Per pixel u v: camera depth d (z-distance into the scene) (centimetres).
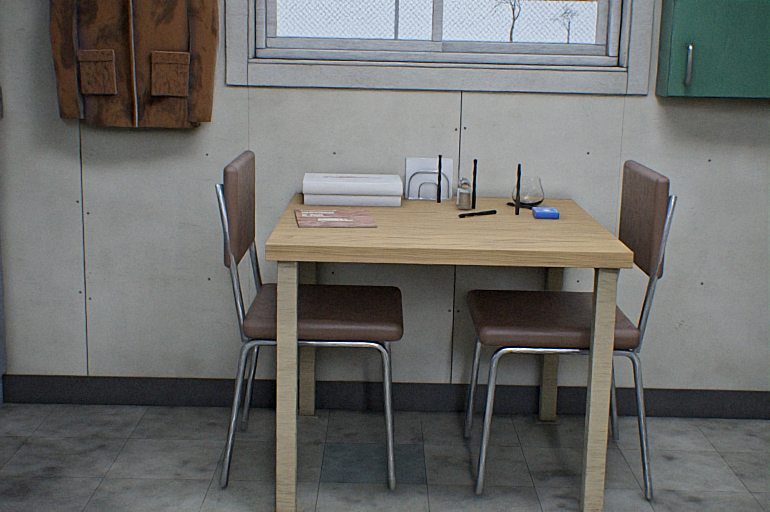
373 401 367.0
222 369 365.0
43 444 331.4
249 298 360.1
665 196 285.5
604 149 350.4
